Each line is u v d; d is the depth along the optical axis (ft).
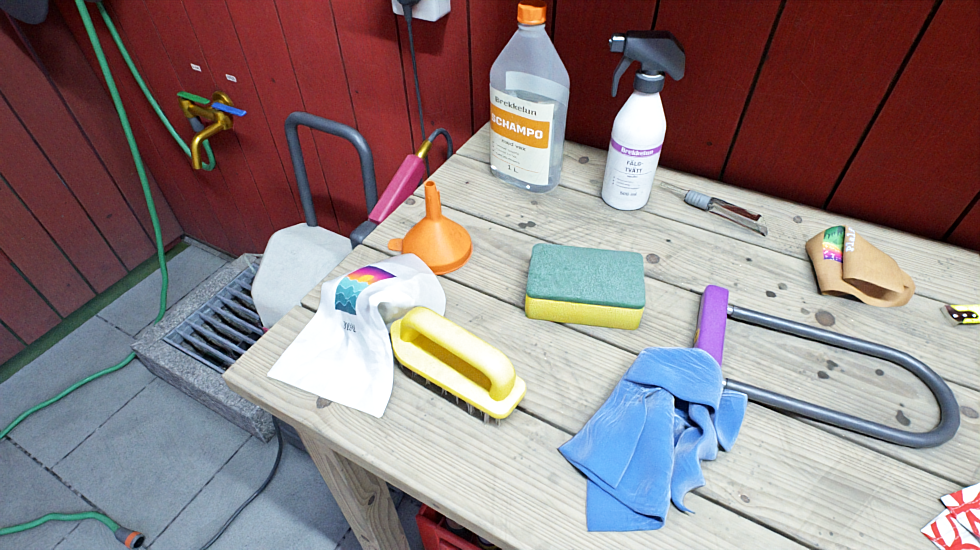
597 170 2.701
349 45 3.302
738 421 1.654
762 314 1.957
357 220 4.515
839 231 2.150
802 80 2.208
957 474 1.597
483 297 2.123
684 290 2.128
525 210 2.493
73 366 5.438
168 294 6.103
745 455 1.651
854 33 2.022
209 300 5.385
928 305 2.050
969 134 2.047
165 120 4.787
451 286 2.168
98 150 5.365
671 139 2.658
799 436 1.691
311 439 2.211
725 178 2.650
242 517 4.368
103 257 5.782
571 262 2.040
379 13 3.037
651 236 2.352
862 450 1.655
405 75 3.236
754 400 1.793
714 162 2.625
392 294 1.823
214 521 4.350
